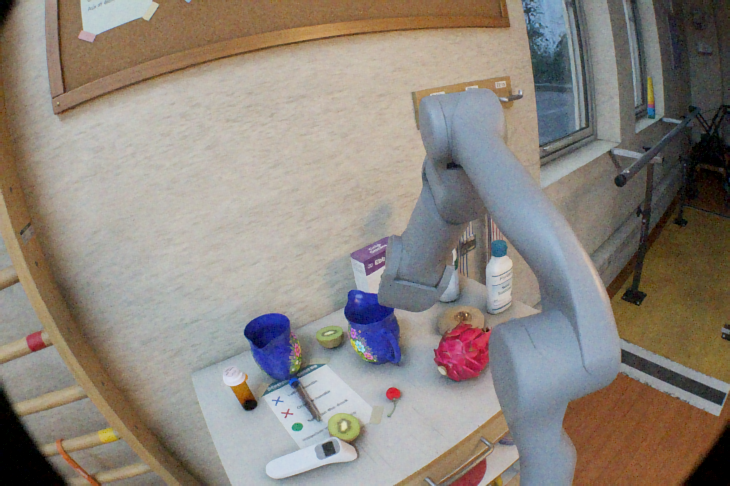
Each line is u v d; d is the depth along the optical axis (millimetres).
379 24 809
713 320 1264
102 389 534
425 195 427
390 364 711
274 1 677
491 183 249
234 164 729
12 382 464
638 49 2193
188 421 764
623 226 1914
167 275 692
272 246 812
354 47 812
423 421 561
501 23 1020
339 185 871
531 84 1180
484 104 318
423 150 981
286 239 827
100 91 526
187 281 719
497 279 759
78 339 532
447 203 376
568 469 189
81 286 582
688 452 748
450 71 975
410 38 885
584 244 1662
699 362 1090
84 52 491
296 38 716
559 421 185
